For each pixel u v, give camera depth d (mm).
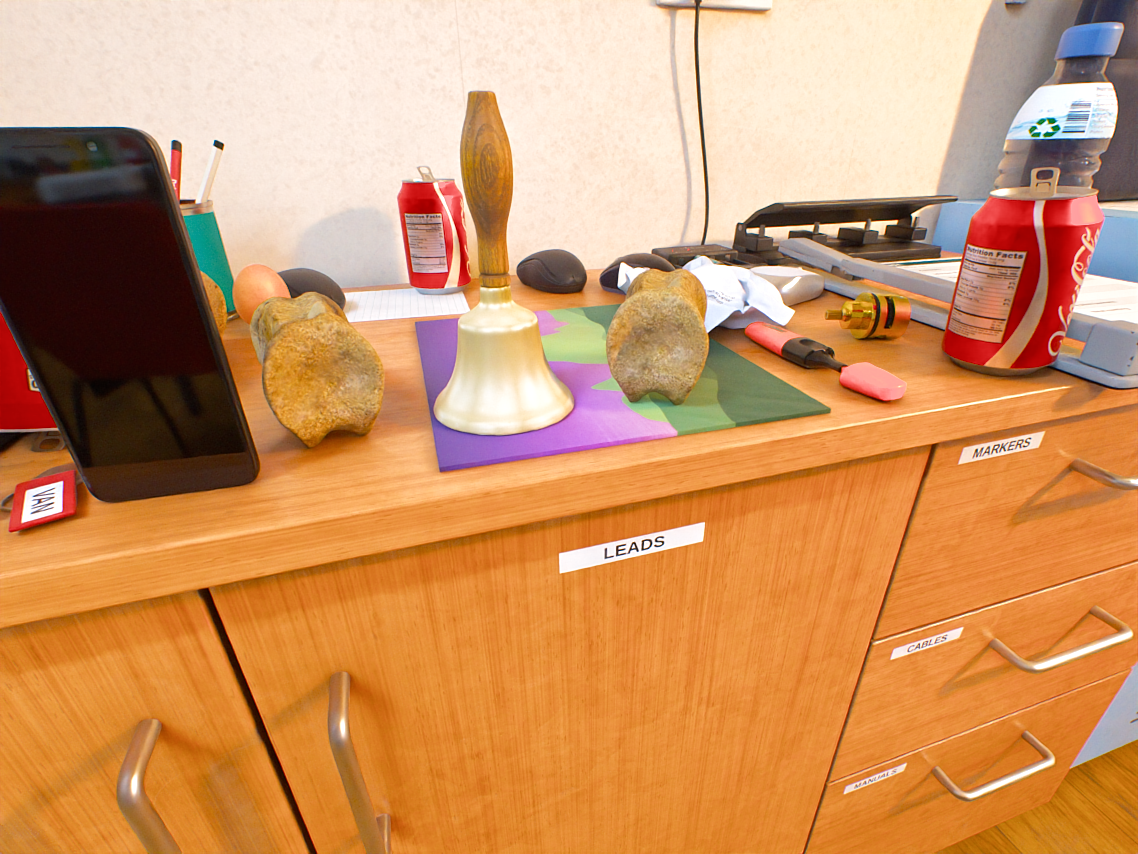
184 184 575
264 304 327
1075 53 396
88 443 240
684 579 353
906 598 442
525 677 348
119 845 307
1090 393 375
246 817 327
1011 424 363
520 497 270
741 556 361
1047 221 327
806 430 312
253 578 246
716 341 454
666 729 419
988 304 360
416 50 586
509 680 344
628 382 323
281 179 599
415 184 554
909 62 758
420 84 600
